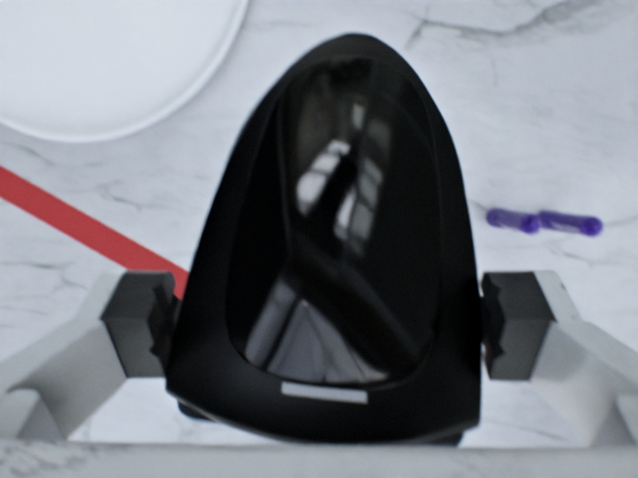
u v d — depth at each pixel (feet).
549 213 1.407
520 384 1.543
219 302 0.338
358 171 0.355
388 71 0.415
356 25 1.468
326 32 1.475
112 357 0.327
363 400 0.310
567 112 1.454
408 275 0.334
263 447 0.213
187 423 1.623
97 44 1.485
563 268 1.500
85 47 1.488
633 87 1.436
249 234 0.346
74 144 1.555
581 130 1.457
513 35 1.443
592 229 1.168
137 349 0.329
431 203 0.360
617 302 1.499
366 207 0.344
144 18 1.469
